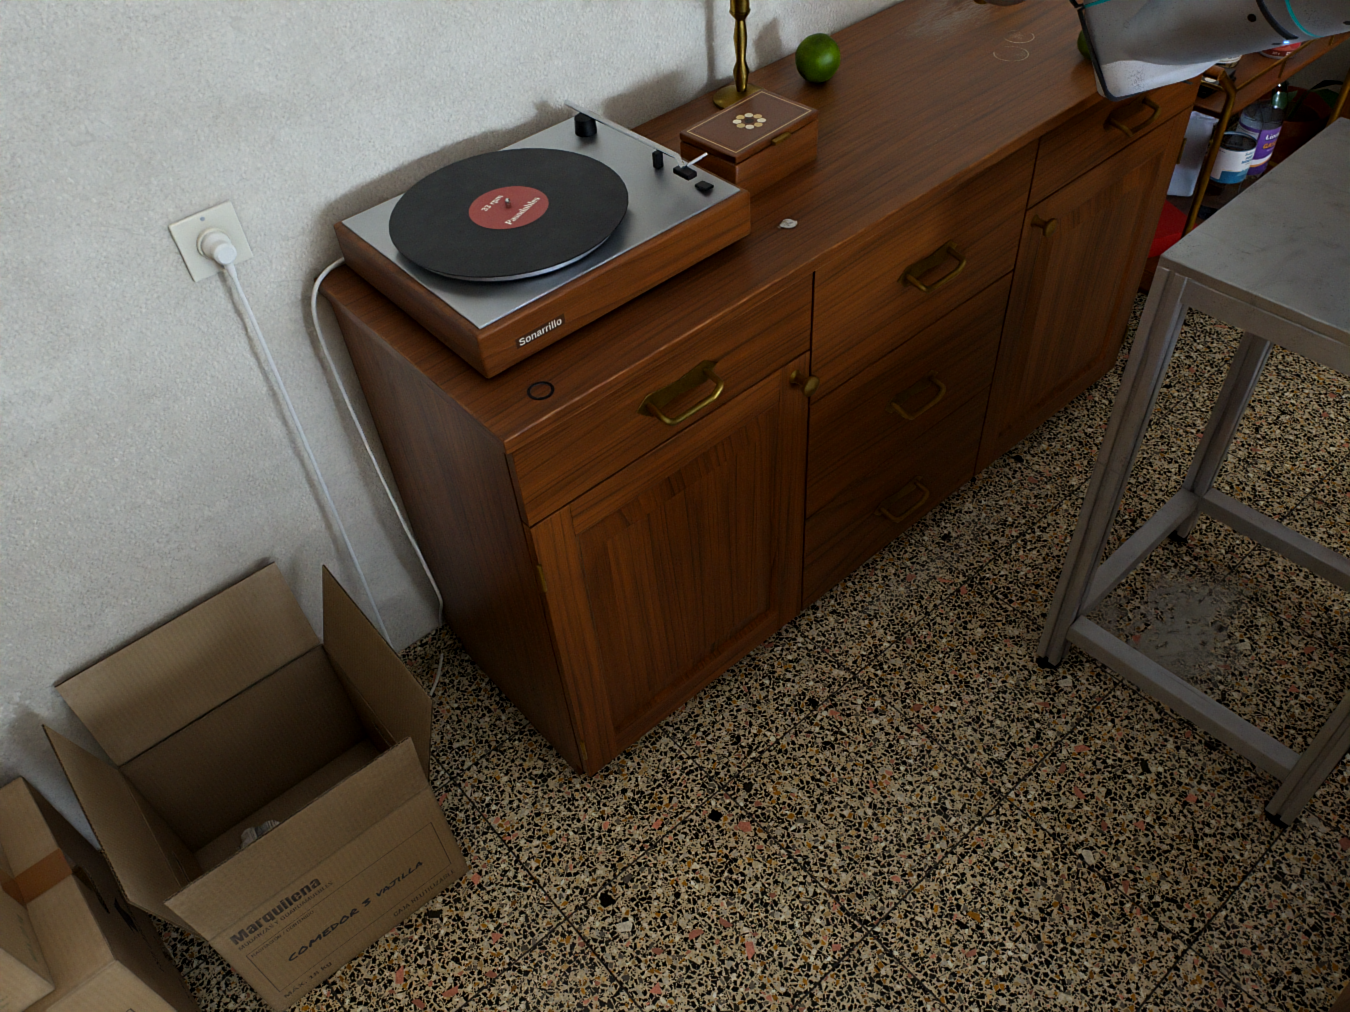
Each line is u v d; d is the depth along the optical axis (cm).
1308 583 200.6
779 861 170.0
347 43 128.9
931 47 176.6
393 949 164.4
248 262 135.3
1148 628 196.0
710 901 166.3
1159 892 162.6
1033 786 176.0
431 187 136.9
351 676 164.5
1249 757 165.1
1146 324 137.5
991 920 161.3
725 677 194.8
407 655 195.3
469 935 165.1
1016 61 171.0
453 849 165.5
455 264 124.2
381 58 132.7
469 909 168.0
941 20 183.5
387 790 143.8
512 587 149.2
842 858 169.6
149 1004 138.9
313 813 134.1
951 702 188.0
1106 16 104.3
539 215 130.3
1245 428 230.1
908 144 155.1
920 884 165.9
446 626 198.3
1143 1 101.8
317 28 125.6
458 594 177.4
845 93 167.4
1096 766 177.7
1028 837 170.0
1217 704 168.6
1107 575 187.7
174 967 162.0
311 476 159.9
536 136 148.0
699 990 157.2
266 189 131.8
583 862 172.1
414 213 132.8
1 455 127.4
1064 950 157.6
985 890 164.6
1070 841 169.1
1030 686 189.2
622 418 130.1
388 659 150.8
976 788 176.4
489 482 132.1
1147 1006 151.5
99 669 150.5
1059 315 200.4
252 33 121.0
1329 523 210.3
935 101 163.6
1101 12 104.6
